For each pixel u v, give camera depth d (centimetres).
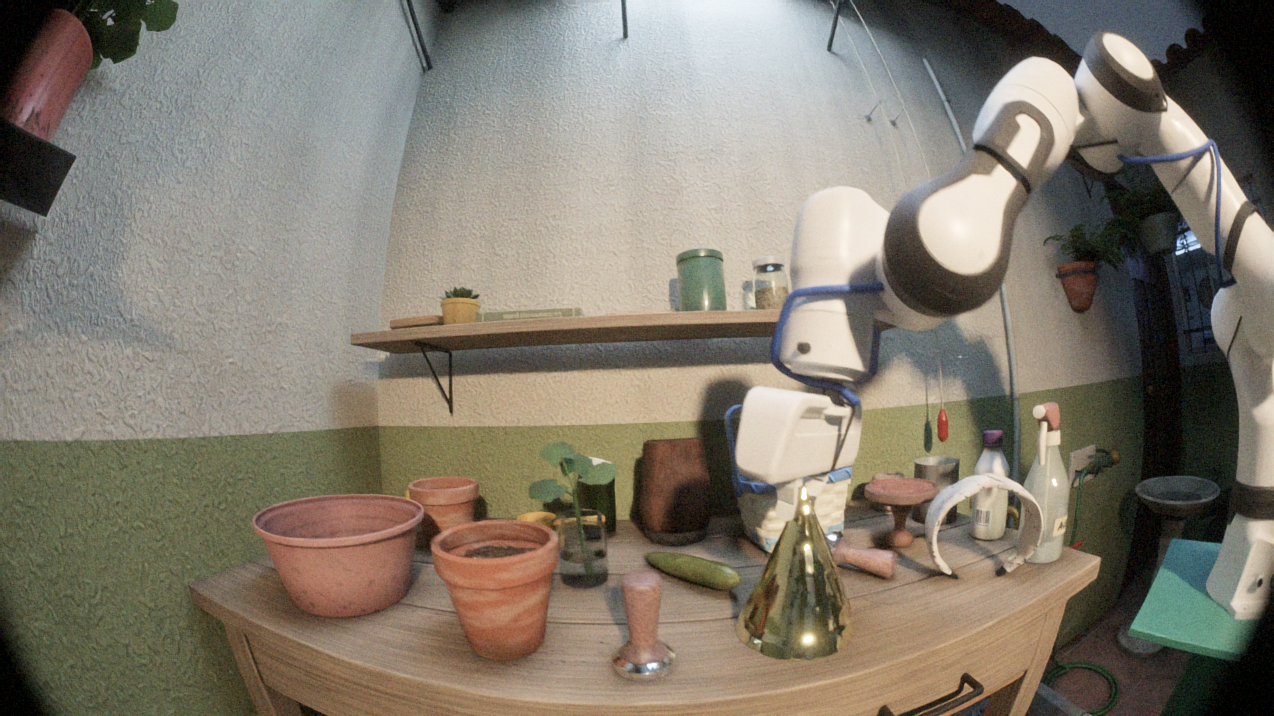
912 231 21.7
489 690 25.3
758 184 84.3
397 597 38.4
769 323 64.7
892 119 85.0
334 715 27.8
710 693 25.1
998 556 35.1
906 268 22.8
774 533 53.0
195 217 32.5
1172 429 73.3
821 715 25.9
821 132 85.1
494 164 87.2
